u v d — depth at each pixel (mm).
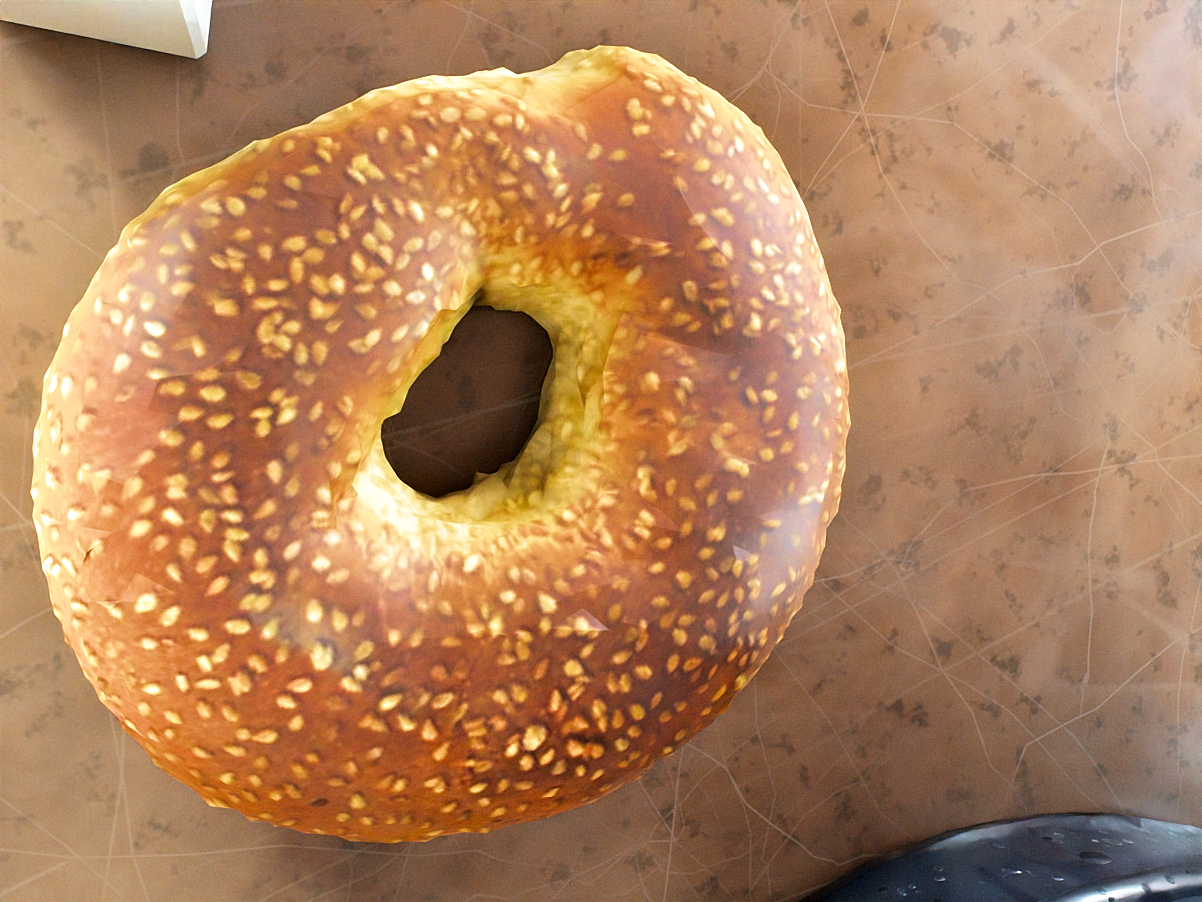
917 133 162
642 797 162
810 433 136
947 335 168
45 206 131
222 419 112
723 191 131
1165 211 176
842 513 166
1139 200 175
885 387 166
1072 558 179
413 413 146
